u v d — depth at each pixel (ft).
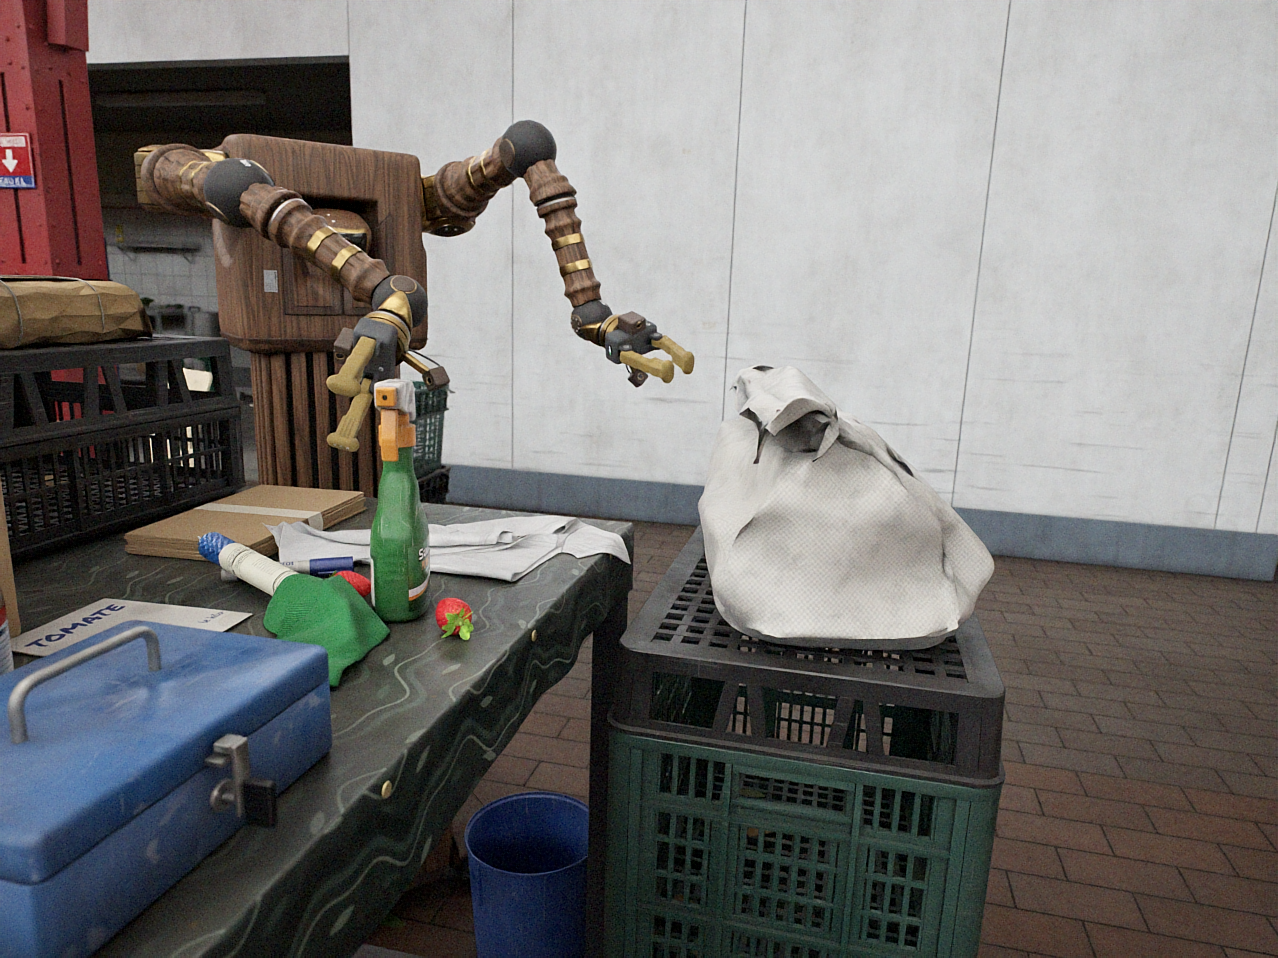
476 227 14.831
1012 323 13.119
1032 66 12.365
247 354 27.085
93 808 1.290
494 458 15.637
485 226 14.789
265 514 3.517
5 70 12.055
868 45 12.814
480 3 14.042
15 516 3.038
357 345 3.314
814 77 13.078
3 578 2.383
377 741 1.967
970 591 3.140
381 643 2.501
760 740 2.981
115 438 3.391
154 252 29.259
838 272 13.569
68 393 4.342
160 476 3.674
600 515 15.321
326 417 5.140
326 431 5.156
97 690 1.634
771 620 2.998
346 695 2.179
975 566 3.152
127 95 22.277
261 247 4.714
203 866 1.529
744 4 13.103
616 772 3.141
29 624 2.549
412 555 2.610
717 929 3.160
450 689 2.230
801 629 2.964
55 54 12.320
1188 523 13.102
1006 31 12.376
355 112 14.929
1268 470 12.709
